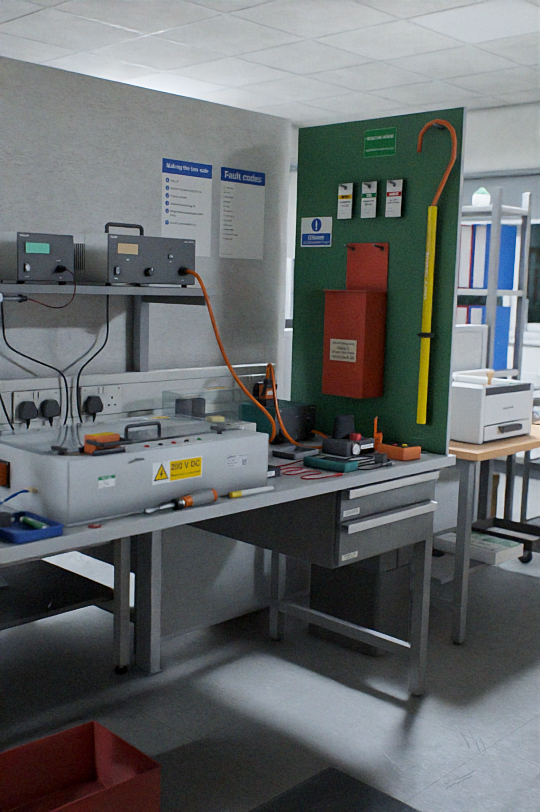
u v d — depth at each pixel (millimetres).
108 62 5487
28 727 2712
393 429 3014
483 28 4557
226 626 3554
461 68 5391
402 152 2913
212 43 4985
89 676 3072
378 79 5738
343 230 3101
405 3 4188
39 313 2617
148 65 5536
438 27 4561
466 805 2367
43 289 2224
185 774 2478
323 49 5048
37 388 2582
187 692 2973
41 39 5000
